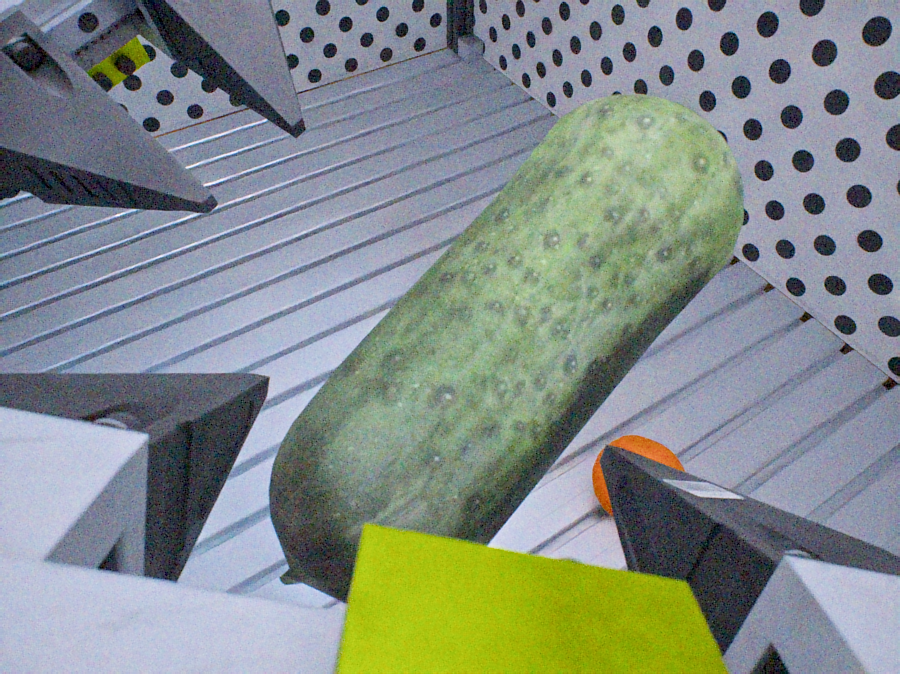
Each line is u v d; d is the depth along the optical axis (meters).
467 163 0.725
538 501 0.464
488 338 0.119
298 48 0.781
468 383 0.117
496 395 0.118
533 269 0.122
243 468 0.491
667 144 0.125
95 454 0.064
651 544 0.112
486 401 0.117
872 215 0.488
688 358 0.547
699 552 0.095
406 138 0.757
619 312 0.126
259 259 0.625
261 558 0.437
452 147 0.745
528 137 0.758
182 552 0.093
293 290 0.598
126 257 0.626
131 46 0.200
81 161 0.149
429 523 0.115
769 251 0.590
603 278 0.123
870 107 0.455
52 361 0.545
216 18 0.162
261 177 0.708
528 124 0.787
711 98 0.573
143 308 0.584
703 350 0.553
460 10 0.836
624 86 0.663
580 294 0.121
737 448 0.492
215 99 0.769
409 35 0.854
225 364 0.543
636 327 0.130
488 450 0.118
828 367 0.542
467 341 0.119
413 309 0.128
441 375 0.118
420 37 0.865
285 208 0.674
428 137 0.758
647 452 0.438
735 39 0.526
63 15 0.168
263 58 0.165
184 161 0.727
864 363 0.544
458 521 0.118
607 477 0.136
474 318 0.121
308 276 0.610
